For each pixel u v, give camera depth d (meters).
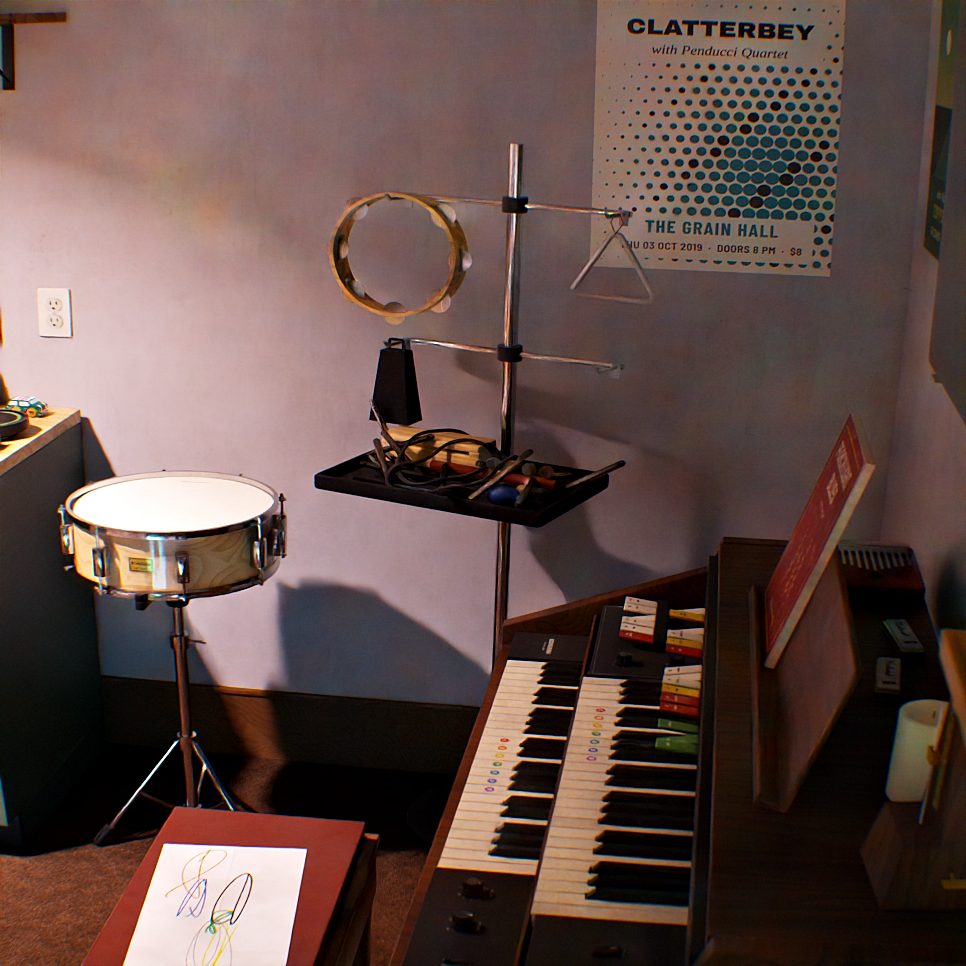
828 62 2.733
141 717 3.408
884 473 3.002
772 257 2.878
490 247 2.942
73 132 2.959
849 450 1.863
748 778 1.602
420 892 1.724
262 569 2.764
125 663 3.375
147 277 3.049
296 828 2.220
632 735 1.935
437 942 1.587
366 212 2.797
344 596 3.245
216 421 3.140
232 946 1.919
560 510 2.603
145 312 3.076
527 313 2.979
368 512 3.170
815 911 1.353
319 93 2.874
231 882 2.069
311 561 3.226
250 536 2.746
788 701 1.693
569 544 3.139
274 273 3.013
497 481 2.600
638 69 2.783
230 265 3.018
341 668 3.308
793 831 1.494
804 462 3.015
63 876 2.888
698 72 2.771
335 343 3.049
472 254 2.951
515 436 3.071
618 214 2.589
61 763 3.170
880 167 2.792
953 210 2.046
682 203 2.863
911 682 1.839
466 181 2.901
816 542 1.838
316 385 3.086
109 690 3.394
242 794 3.241
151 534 2.646
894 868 1.340
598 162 2.855
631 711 2.001
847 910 1.354
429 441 2.806
